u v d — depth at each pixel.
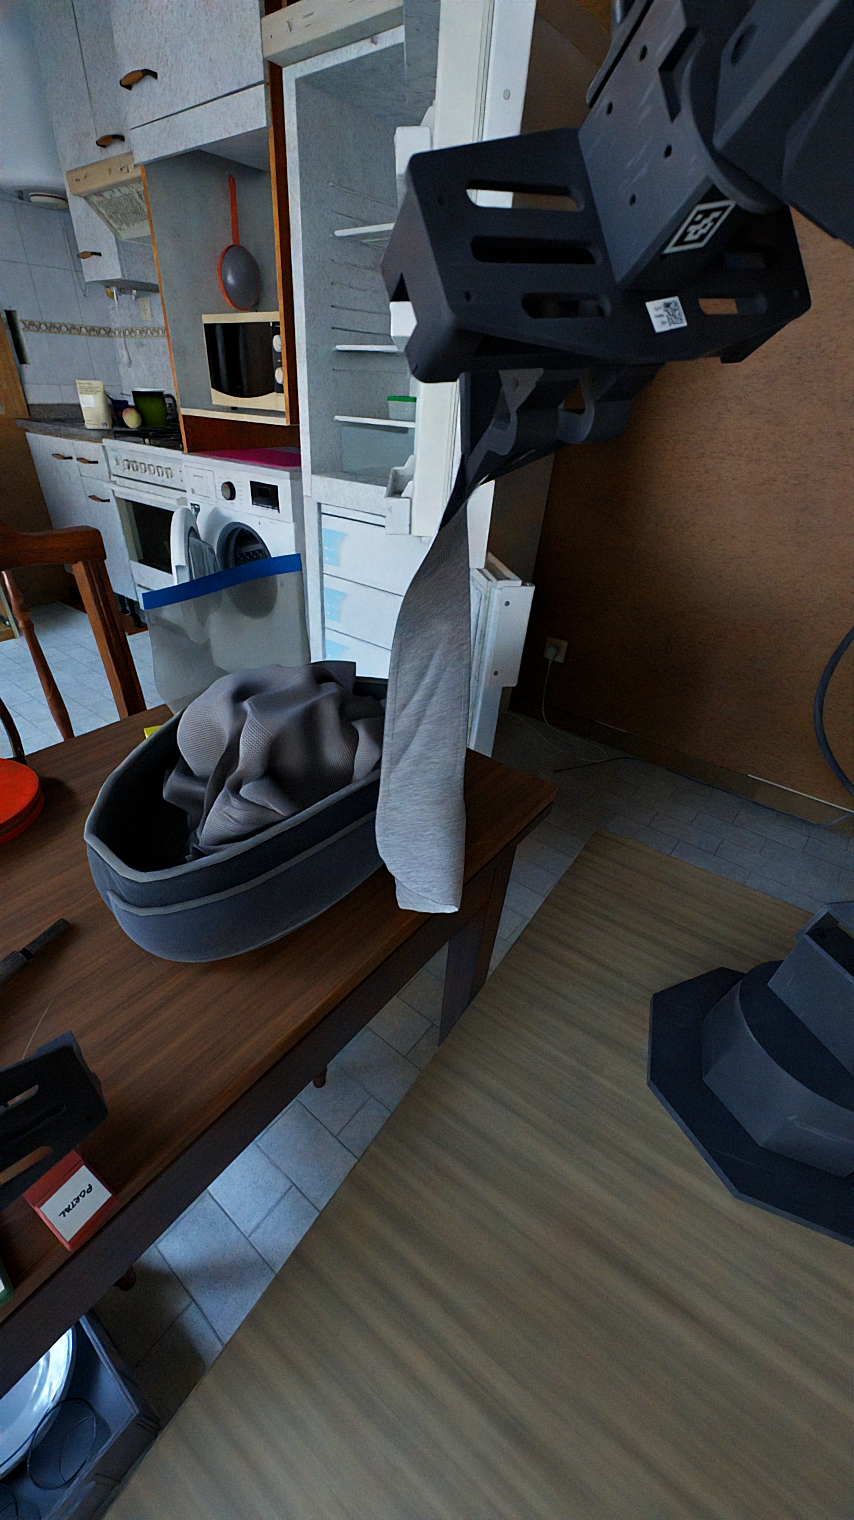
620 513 1.798
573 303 0.181
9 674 2.493
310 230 1.463
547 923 0.585
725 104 0.133
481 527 0.985
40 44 2.014
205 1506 0.277
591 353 0.166
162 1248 0.884
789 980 0.416
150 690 2.415
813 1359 0.327
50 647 2.746
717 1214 0.383
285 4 1.287
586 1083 0.452
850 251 1.268
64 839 0.516
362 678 0.550
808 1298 0.349
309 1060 0.455
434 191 0.148
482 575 1.094
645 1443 0.299
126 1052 0.358
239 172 1.884
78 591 3.348
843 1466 0.295
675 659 1.885
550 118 1.204
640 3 0.141
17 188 2.294
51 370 2.828
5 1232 0.282
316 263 1.511
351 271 1.597
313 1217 0.923
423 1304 0.341
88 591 0.784
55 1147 0.242
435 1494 0.283
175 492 2.287
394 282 0.164
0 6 1.979
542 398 0.198
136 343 2.872
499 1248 0.364
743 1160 0.402
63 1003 0.384
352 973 0.412
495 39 0.672
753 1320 0.340
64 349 2.834
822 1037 0.397
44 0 1.923
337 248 1.538
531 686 2.281
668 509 1.709
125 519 2.620
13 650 2.702
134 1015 0.378
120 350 2.972
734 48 0.131
